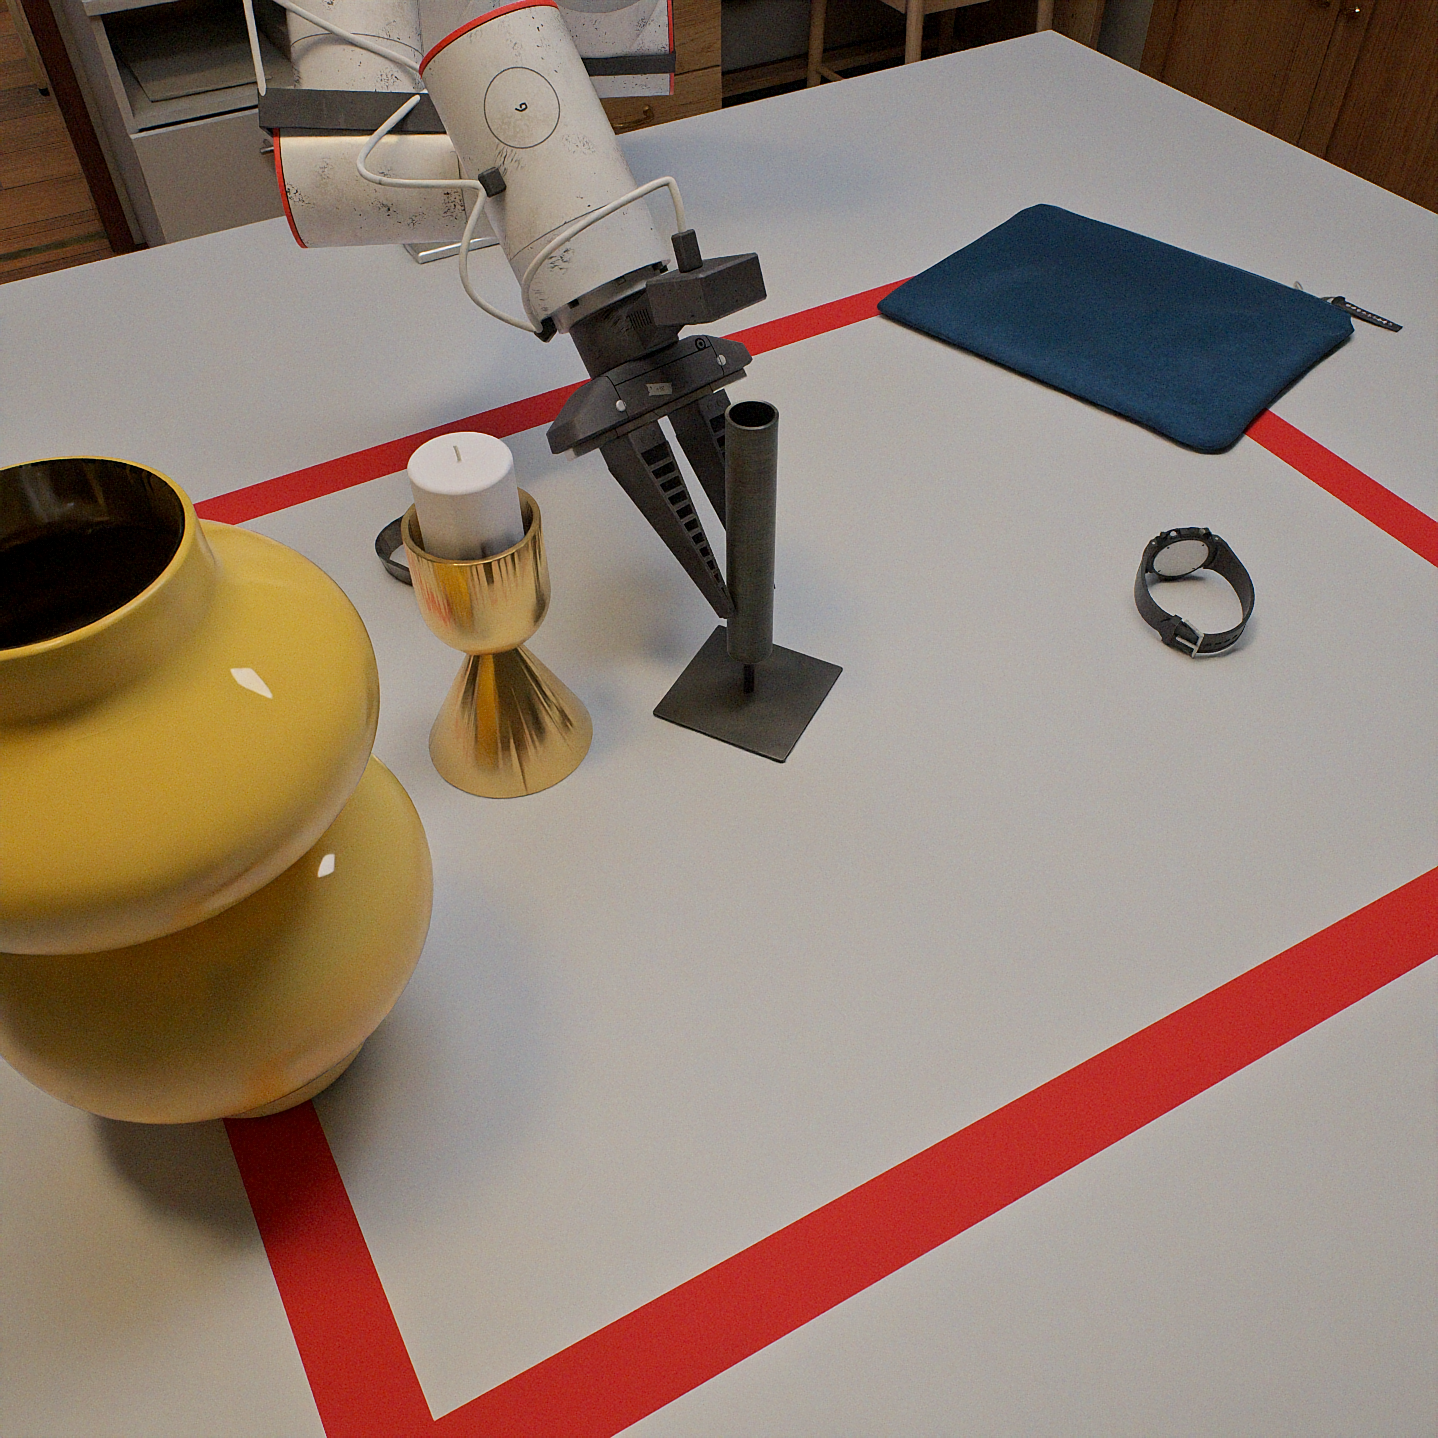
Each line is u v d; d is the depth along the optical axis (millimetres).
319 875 511
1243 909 680
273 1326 542
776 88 3233
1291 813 723
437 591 645
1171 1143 592
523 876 699
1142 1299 546
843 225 1207
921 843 712
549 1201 577
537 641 825
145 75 2276
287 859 444
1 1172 589
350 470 952
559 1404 520
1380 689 788
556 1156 591
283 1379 528
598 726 774
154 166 2221
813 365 1043
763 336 1074
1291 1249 559
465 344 1071
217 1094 496
